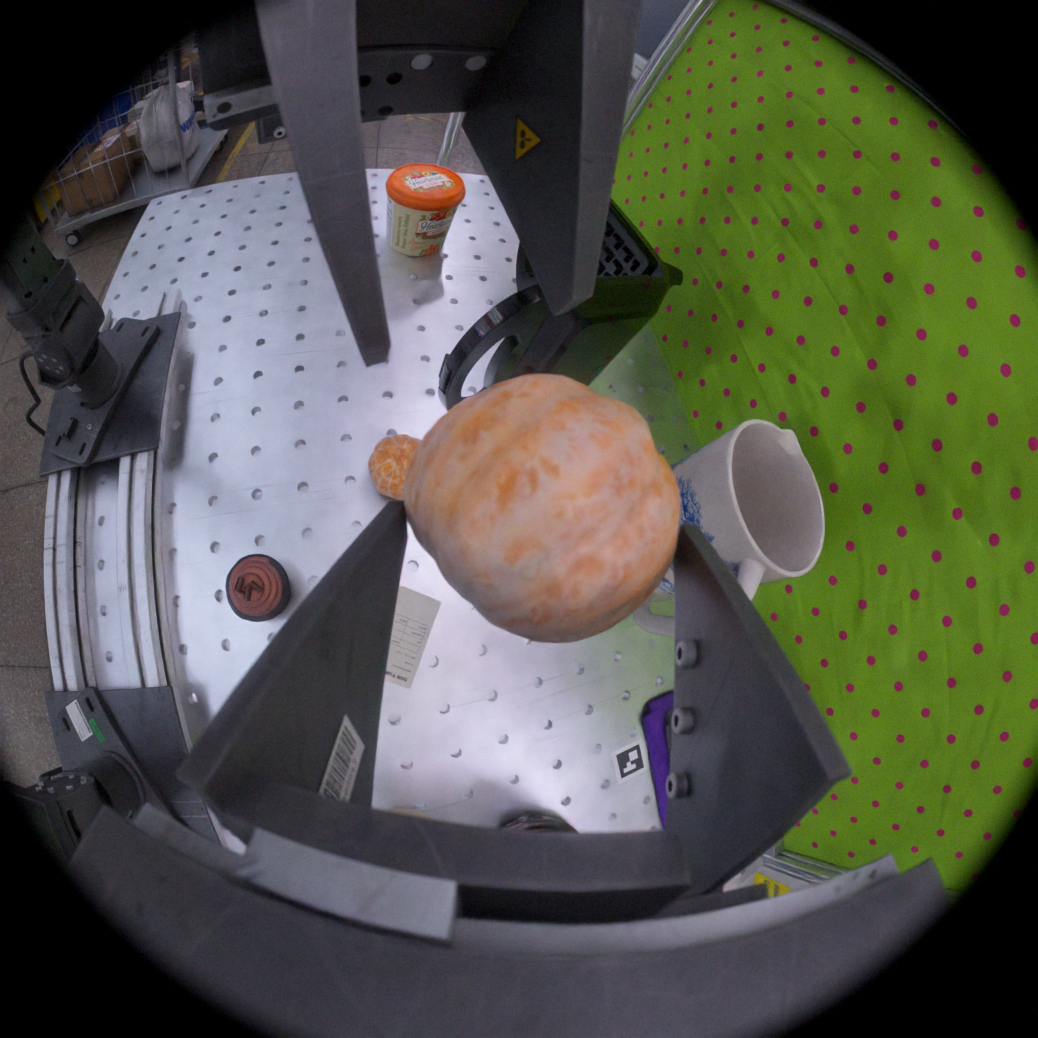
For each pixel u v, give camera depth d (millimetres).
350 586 70
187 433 369
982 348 199
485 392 86
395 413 461
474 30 53
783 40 215
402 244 510
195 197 434
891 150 197
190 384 381
